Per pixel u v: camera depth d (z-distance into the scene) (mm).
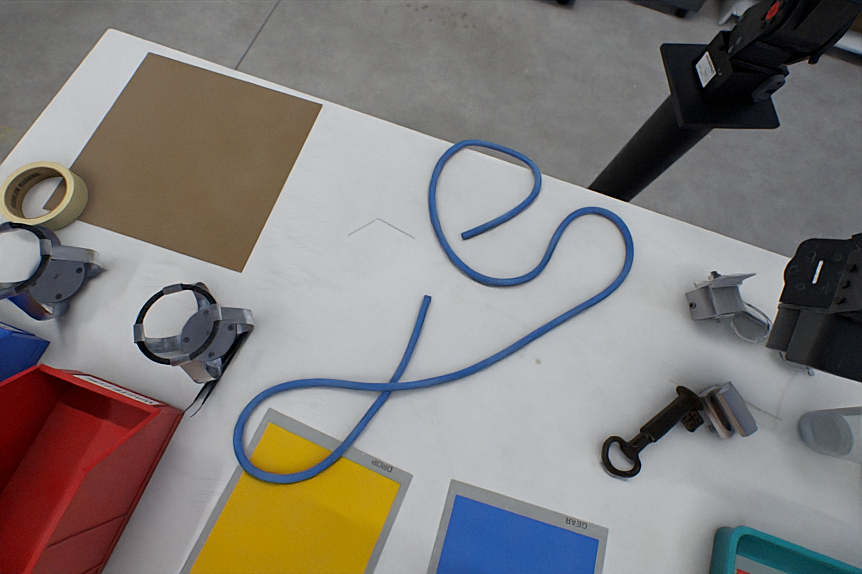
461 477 493
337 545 464
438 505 483
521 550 472
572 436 513
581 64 1835
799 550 451
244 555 457
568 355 542
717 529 490
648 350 550
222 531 463
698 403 502
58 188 574
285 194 590
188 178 589
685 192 1668
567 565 470
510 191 610
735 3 1844
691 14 1959
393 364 527
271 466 485
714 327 564
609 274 579
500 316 553
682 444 516
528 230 592
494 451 503
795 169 1728
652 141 817
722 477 507
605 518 487
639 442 498
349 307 546
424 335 540
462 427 509
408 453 498
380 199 595
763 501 502
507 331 548
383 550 466
